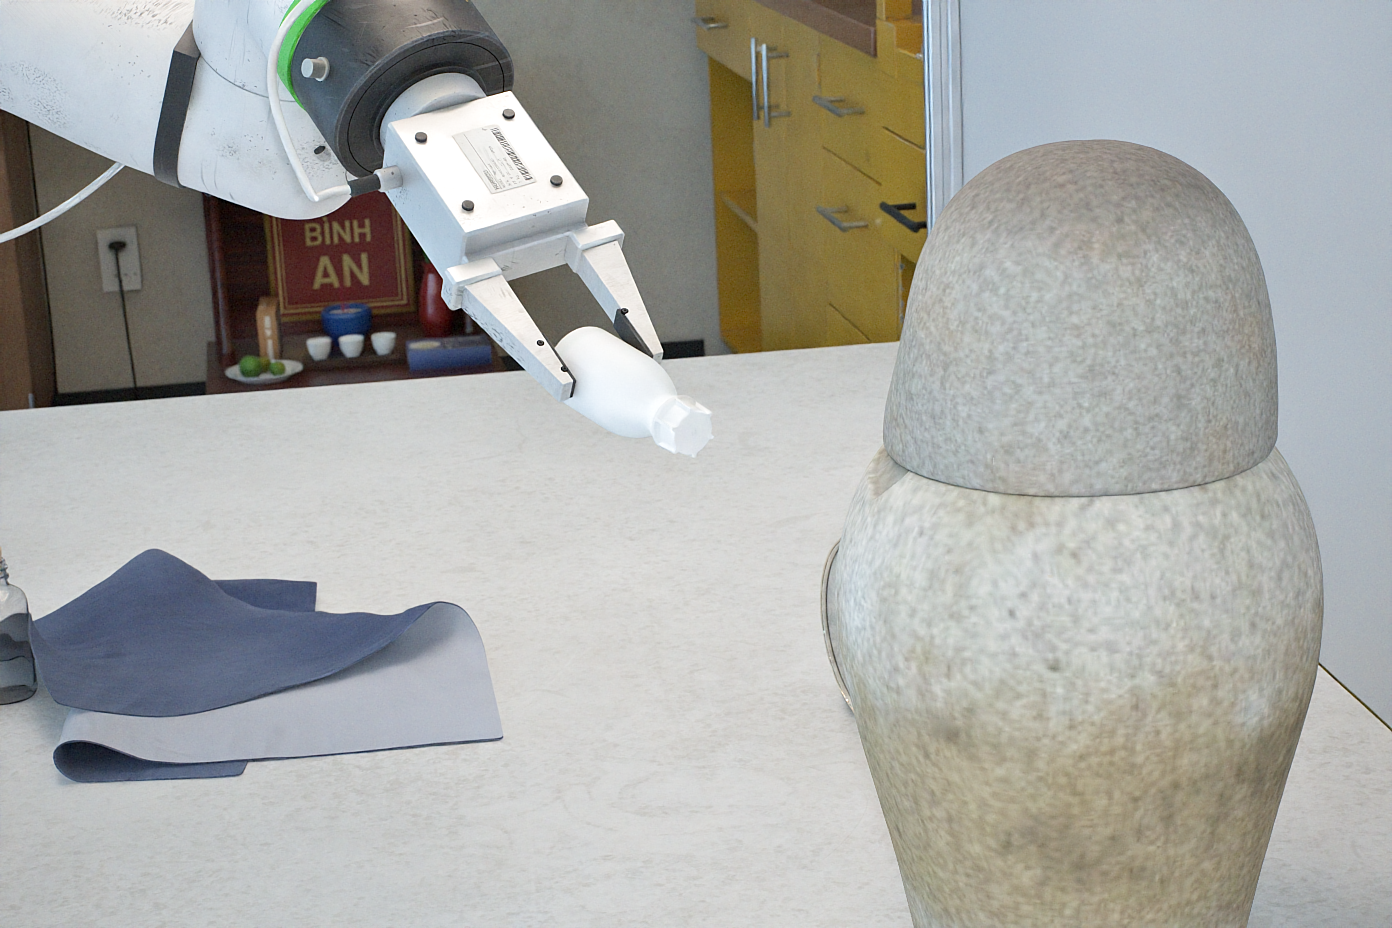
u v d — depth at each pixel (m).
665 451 2.215
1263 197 1.693
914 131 3.390
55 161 5.011
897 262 3.625
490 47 1.293
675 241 5.262
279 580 1.867
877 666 1.227
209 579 1.844
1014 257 1.167
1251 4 1.686
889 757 1.248
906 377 1.215
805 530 1.983
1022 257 1.165
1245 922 1.286
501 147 1.265
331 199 1.461
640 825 1.467
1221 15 1.744
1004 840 1.217
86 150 5.016
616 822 1.472
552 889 1.391
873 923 1.335
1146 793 1.192
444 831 1.471
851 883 1.382
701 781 1.524
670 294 5.289
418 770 1.559
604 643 1.760
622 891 1.385
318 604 1.866
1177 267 1.161
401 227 5.133
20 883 1.429
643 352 1.221
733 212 5.198
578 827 1.468
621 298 1.236
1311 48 1.590
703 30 5.024
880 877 1.387
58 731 1.648
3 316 4.613
